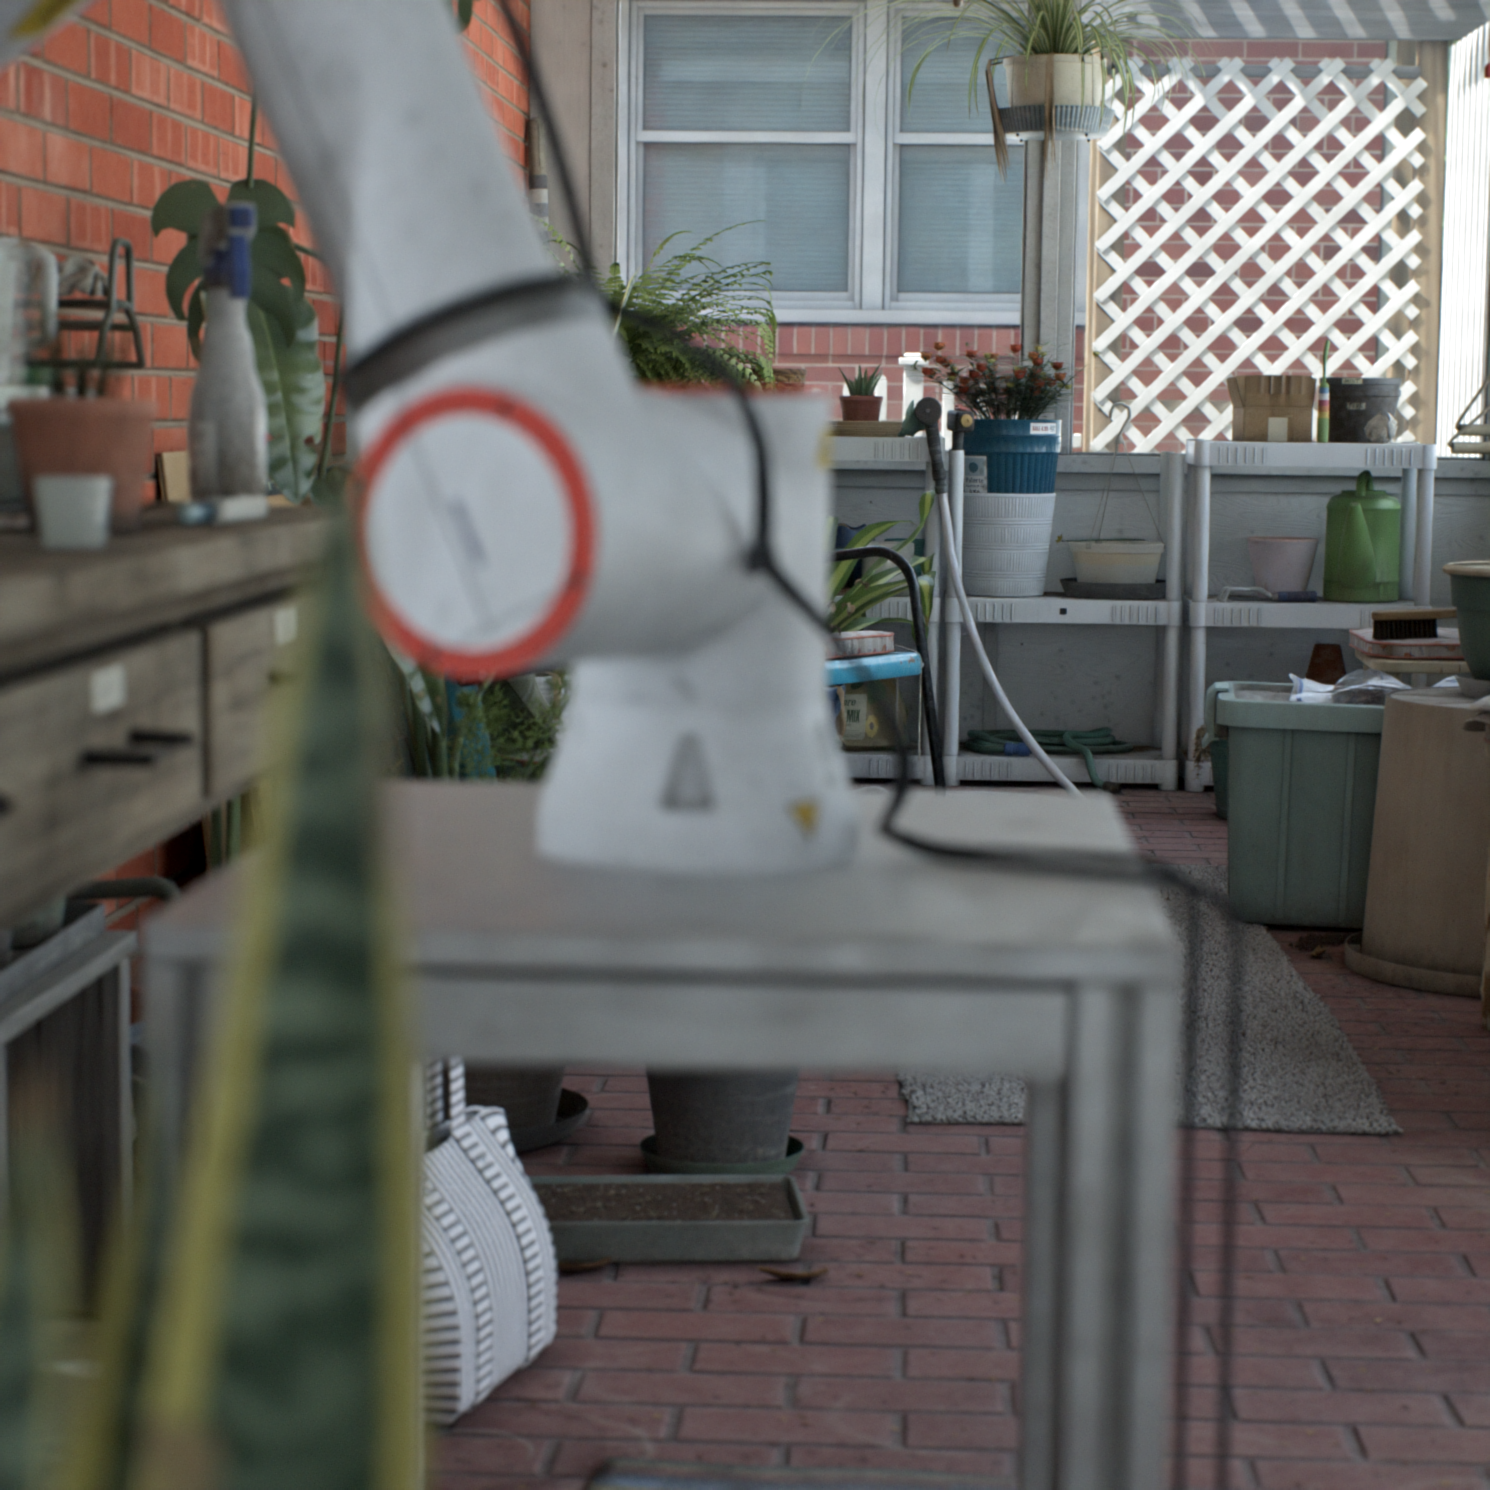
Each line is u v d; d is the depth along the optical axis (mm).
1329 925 5896
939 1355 3250
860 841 1502
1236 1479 2887
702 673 1406
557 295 1302
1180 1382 1469
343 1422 637
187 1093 1262
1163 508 8270
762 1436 2991
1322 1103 4424
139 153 4178
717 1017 1241
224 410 2349
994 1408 3083
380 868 633
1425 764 5341
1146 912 1303
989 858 1417
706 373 7539
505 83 7868
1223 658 8421
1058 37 8008
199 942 1248
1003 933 1247
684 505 1320
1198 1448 2973
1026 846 1492
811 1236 3716
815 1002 1239
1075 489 8388
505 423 1267
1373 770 5840
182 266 3722
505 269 1305
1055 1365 1697
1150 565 8083
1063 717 8459
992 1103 4392
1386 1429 3032
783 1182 3784
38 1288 520
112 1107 3083
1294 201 10193
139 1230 716
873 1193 3913
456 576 1284
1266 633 8408
